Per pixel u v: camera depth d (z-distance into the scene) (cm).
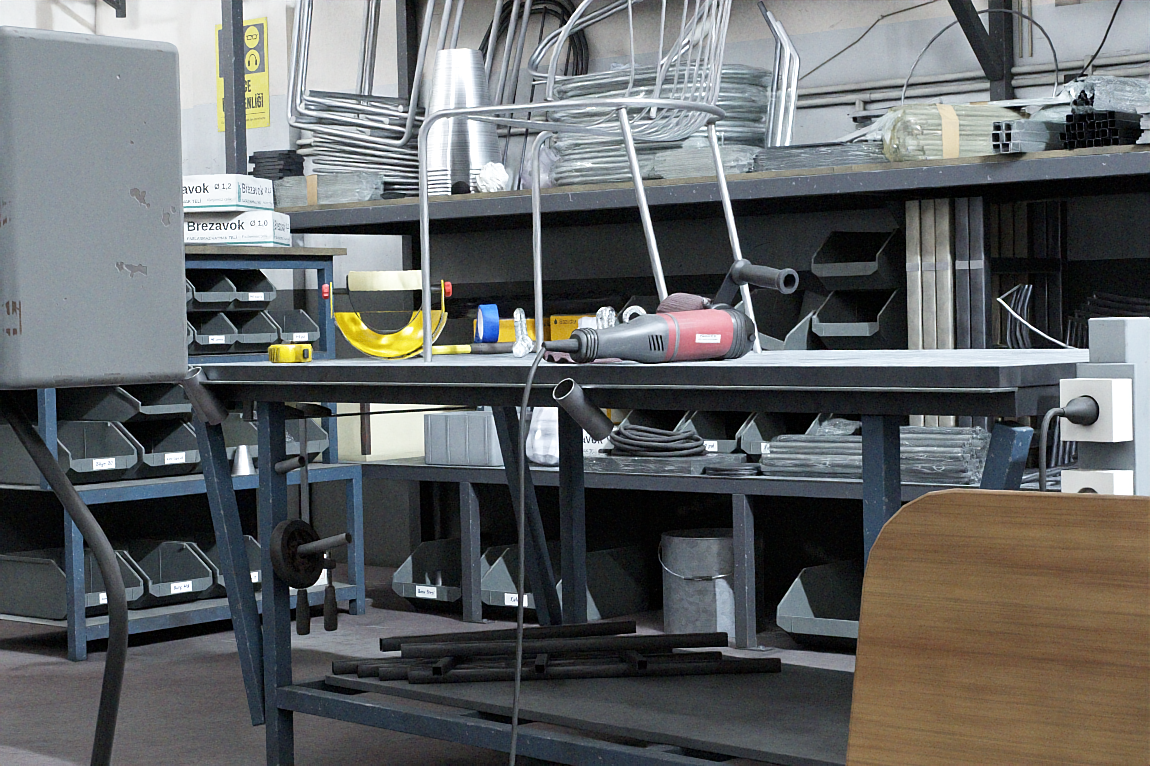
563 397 342.7
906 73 635.4
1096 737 84.2
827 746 342.1
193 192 631.6
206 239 637.7
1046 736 85.5
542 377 354.9
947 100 627.0
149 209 69.7
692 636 416.3
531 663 418.0
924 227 551.0
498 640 415.0
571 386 346.4
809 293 617.0
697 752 356.2
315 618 650.0
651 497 702.3
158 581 633.8
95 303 68.1
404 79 758.3
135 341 69.3
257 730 473.3
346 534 412.8
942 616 89.4
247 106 810.8
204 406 425.5
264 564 421.5
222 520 431.3
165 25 848.9
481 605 635.4
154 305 69.9
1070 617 85.7
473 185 641.8
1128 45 590.5
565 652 414.4
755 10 669.0
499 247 740.7
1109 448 288.6
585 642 414.4
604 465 599.6
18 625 649.7
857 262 576.3
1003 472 295.3
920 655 89.7
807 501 663.4
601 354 341.2
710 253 683.5
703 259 685.4
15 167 65.9
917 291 552.6
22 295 66.0
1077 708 84.9
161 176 70.1
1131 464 286.3
